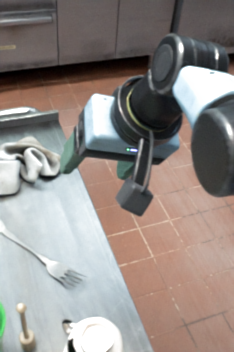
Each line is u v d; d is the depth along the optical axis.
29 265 0.629
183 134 2.276
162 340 1.430
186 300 1.548
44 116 0.876
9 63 2.283
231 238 1.778
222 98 0.257
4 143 0.827
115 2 2.251
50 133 0.861
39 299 0.591
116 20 2.331
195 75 0.280
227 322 1.499
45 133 0.859
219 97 0.258
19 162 0.736
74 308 0.585
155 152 0.412
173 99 0.333
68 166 0.459
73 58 2.405
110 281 0.621
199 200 1.925
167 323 1.476
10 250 0.646
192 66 0.295
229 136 0.223
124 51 2.496
